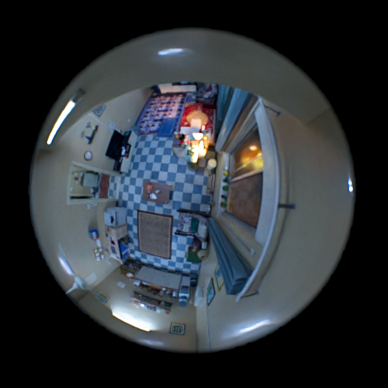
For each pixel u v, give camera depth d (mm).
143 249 2950
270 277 300
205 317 727
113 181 3099
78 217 1265
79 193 2243
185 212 2420
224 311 472
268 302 175
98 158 1859
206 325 507
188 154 1851
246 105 721
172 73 171
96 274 1276
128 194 3050
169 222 2962
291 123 280
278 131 421
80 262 894
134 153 3108
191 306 1558
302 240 211
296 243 242
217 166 2708
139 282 1946
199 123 2611
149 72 148
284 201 406
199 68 147
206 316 724
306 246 173
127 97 1933
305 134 204
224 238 1011
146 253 2939
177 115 3114
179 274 2860
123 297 1207
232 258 598
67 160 836
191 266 2872
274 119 427
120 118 2170
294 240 262
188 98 3153
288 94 111
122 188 3069
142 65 106
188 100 3146
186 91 3124
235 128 1308
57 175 615
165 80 203
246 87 186
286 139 363
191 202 2968
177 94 3190
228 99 1310
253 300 290
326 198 123
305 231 211
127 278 2130
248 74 124
